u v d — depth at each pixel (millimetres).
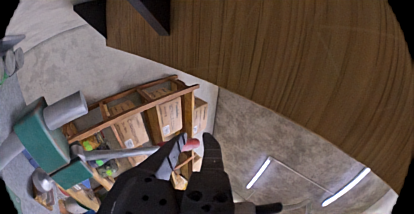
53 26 233
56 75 542
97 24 286
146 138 1134
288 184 1873
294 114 54
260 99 65
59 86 595
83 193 805
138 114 980
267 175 2193
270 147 1950
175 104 1223
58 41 445
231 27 59
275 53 50
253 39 55
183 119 1586
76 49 607
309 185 1532
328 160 1218
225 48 68
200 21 71
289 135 1634
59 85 592
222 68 75
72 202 644
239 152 2534
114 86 1016
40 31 164
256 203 2769
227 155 2853
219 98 2375
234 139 2499
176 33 90
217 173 57
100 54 792
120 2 158
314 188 1459
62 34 447
